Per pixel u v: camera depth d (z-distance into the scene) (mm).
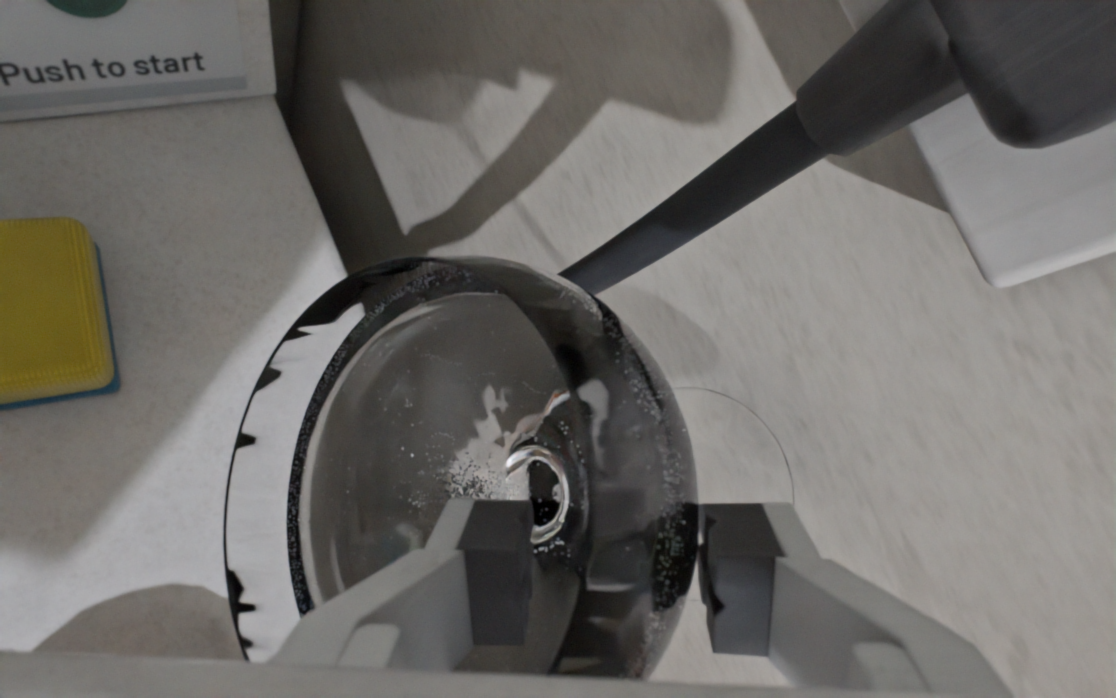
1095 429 165
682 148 250
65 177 270
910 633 70
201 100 302
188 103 300
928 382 198
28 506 234
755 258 238
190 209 289
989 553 199
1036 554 187
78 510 240
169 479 256
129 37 264
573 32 281
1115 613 174
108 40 261
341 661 70
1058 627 188
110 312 263
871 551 236
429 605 87
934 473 206
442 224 463
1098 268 154
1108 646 179
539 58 307
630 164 278
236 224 296
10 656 64
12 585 226
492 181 383
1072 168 124
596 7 265
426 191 468
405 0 401
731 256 247
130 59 271
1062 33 93
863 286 206
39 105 266
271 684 58
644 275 294
